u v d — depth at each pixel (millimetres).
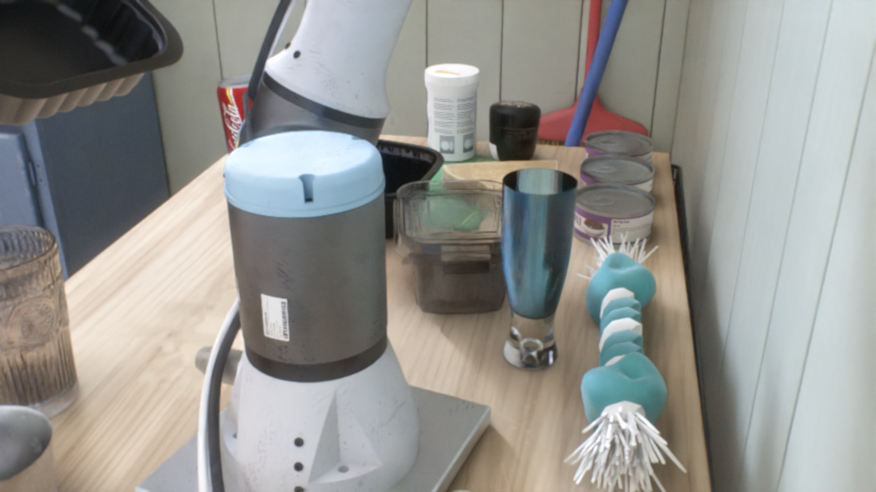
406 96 1776
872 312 346
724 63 943
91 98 728
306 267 464
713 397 779
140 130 1845
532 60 1687
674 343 713
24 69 726
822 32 482
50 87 646
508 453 587
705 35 1206
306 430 501
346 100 555
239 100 998
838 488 369
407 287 803
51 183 1570
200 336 724
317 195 449
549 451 589
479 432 595
